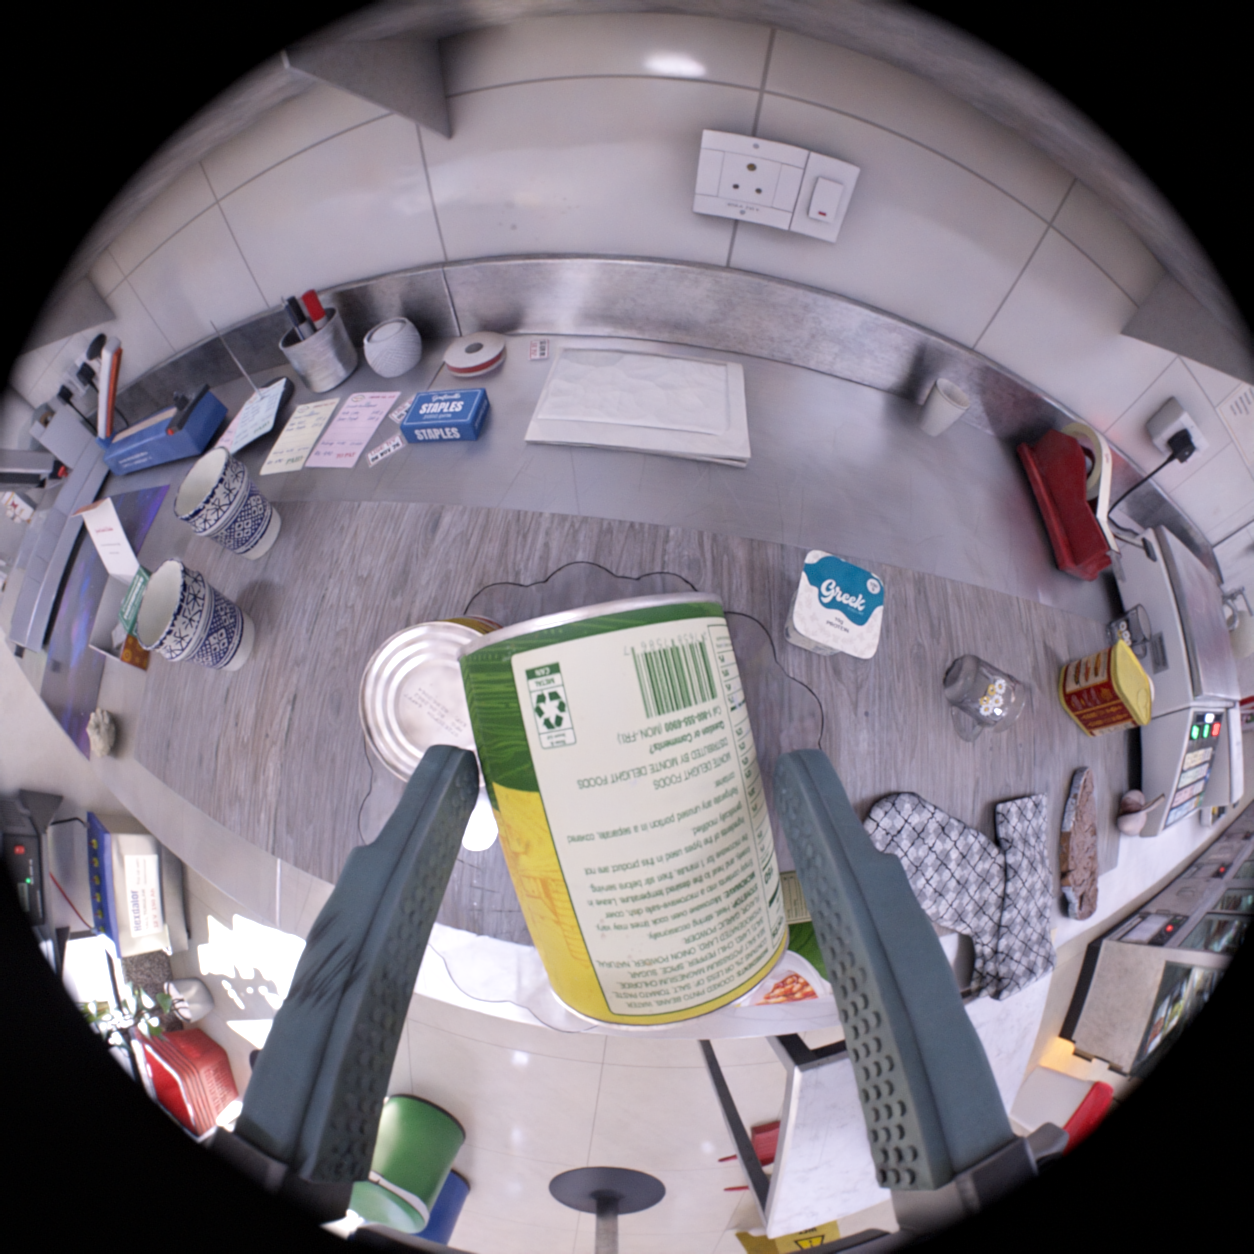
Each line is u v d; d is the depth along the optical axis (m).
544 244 0.312
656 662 0.086
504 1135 0.632
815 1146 0.185
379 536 0.315
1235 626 0.332
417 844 0.066
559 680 0.082
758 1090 0.749
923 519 0.351
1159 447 0.249
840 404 0.397
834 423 0.385
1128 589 0.319
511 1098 0.709
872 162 0.174
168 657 0.191
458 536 0.317
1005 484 0.386
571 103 0.162
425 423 0.330
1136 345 0.180
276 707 0.262
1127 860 0.228
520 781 0.084
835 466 0.364
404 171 0.204
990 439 0.413
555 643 0.083
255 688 0.265
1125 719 0.225
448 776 0.084
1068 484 0.330
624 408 0.361
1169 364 0.159
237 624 0.254
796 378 0.406
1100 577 0.357
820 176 0.190
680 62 0.119
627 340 0.412
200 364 0.352
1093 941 0.801
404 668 0.164
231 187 0.127
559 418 0.354
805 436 0.374
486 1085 0.721
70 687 0.222
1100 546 0.285
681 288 0.344
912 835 0.241
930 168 0.155
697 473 0.349
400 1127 0.480
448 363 0.374
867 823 0.247
